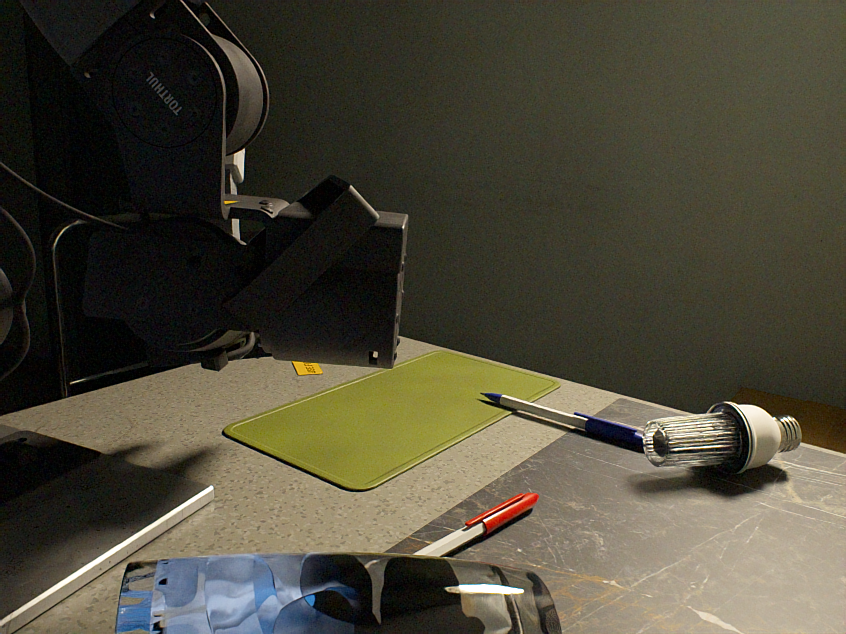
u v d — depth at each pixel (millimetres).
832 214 1190
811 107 1181
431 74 1612
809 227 1214
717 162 1284
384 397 617
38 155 2710
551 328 1543
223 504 443
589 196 1440
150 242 328
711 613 360
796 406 1162
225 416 570
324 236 315
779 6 1182
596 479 493
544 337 1557
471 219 1616
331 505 447
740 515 453
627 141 1375
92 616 340
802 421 1101
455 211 1638
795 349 1261
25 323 417
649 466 514
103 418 556
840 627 353
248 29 1933
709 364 1356
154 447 512
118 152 2600
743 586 382
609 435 552
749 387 1319
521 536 421
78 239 2875
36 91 2657
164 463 490
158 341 331
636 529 433
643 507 459
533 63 1462
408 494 465
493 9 1493
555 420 581
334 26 1754
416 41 1620
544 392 644
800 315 1247
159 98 298
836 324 1215
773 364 1287
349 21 1724
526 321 1577
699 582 385
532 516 443
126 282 327
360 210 316
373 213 319
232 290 327
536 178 1503
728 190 1282
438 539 415
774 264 1257
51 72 2686
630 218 1398
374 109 1725
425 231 1698
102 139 2648
